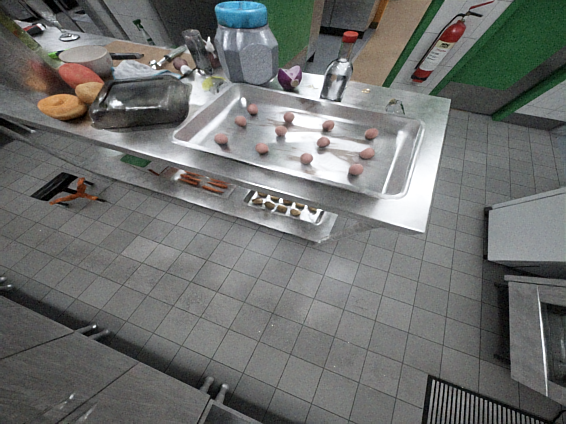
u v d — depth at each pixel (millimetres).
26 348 668
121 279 1074
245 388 855
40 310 998
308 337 948
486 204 1324
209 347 926
